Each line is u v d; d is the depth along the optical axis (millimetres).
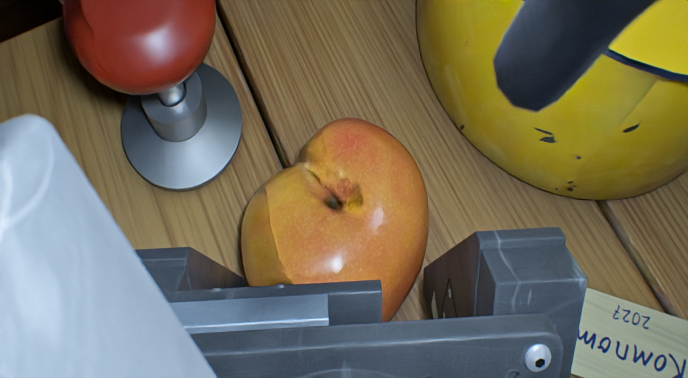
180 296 125
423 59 314
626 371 259
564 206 294
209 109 296
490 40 239
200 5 212
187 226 284
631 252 288
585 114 230
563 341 141
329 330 114
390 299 217
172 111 267
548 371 116
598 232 289
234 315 119
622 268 282
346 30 332
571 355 143
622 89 211
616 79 208
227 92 305
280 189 219
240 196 291
